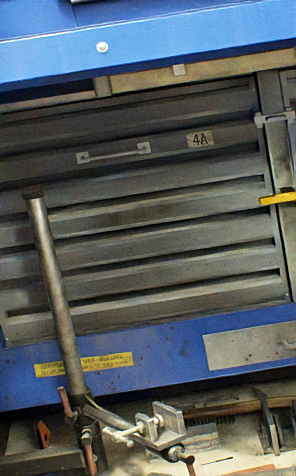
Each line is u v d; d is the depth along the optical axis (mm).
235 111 1918
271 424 1891
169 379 2020
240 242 2013
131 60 1309
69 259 1961
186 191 1980
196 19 1300
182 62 1414
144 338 1995
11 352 1988
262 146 1922
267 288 1998
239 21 1303
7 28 1292
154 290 2030
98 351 1997
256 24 1305
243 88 1894
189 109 1898
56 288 1817
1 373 1998
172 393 2535
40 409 2527
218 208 1950
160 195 1979
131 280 1979
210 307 2003
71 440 2140
